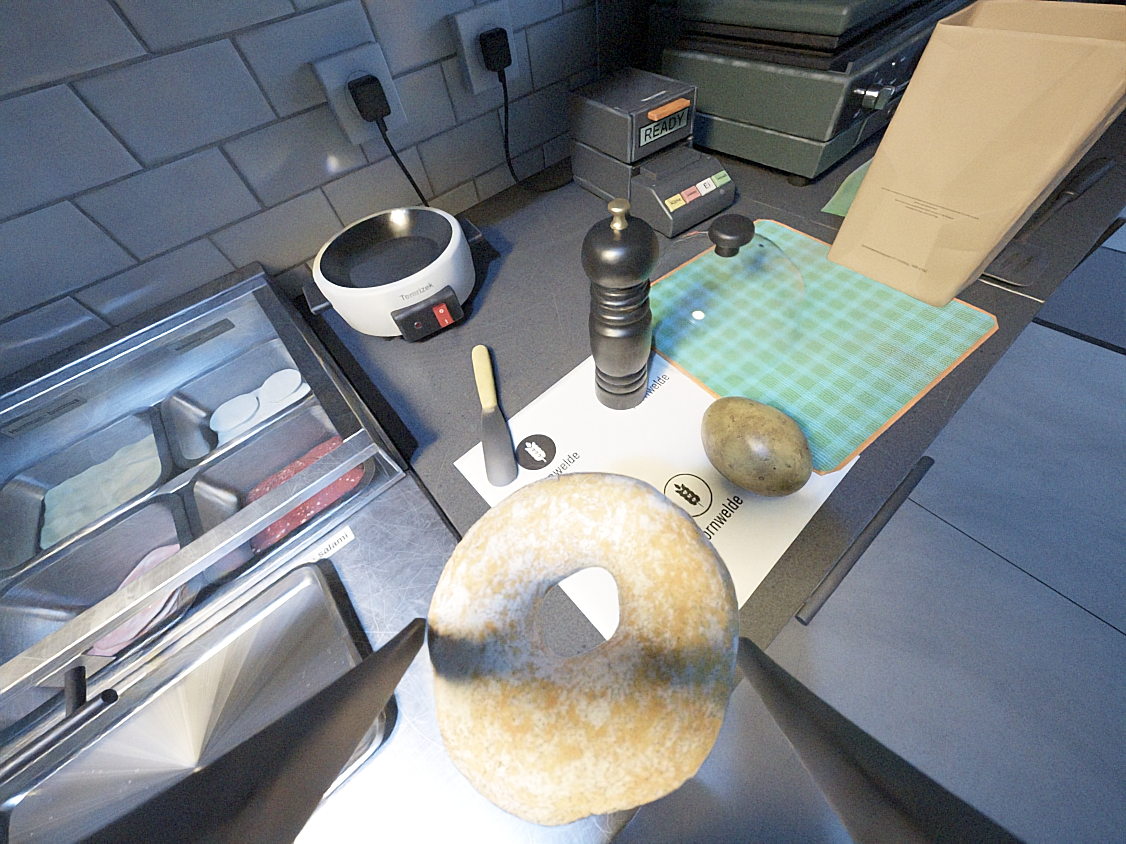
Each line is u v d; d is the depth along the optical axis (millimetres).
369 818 262
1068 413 1304
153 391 530
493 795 94
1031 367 1415
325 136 526
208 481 449
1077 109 305
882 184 426
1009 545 1109
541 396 444
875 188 432
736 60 575
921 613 1043
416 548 361
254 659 324
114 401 510
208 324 526
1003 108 334
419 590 340
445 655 108
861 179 610
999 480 1209
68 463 496
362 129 526
